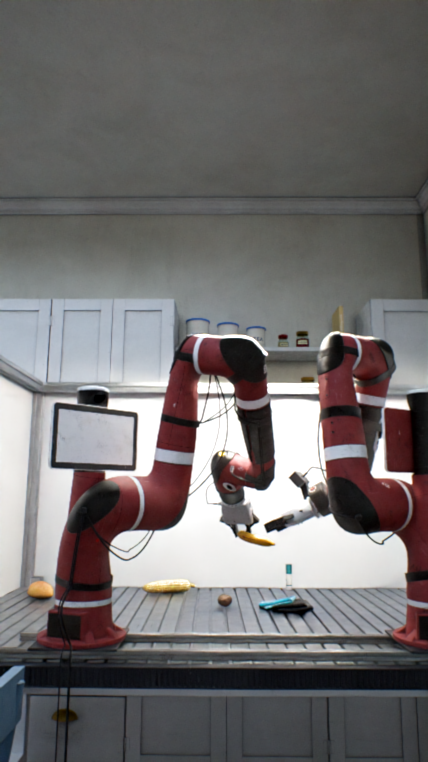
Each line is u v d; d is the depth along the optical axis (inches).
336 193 125.41
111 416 57.83
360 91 93.15
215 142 107.32
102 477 55.67
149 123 101.84
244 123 101.66
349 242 127.32
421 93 93.43
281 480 91.17
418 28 80.17
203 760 86.18
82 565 51.72
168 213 129.05
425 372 108.72
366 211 128.24
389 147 108.35
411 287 125.03
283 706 87.77
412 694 49.34
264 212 128.68
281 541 89.33
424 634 51.20
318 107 97.20
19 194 126.71
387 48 83.93
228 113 98.97
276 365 122.09
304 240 127.58
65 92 93.90
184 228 128.61
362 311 117.50
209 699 88.14
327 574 88.35
